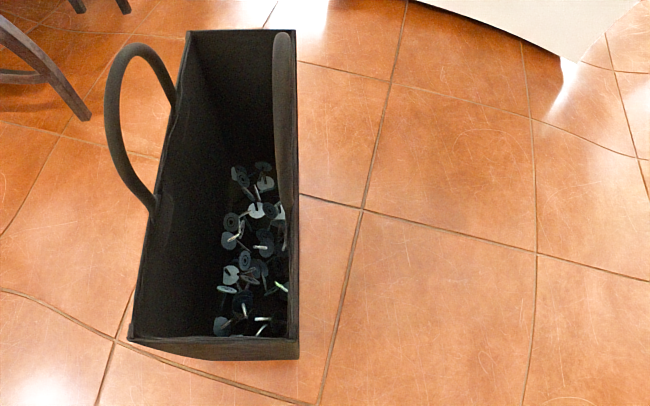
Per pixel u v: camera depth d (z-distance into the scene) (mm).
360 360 621
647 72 1033
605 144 884
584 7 825
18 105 841
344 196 764
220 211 664
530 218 763
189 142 484
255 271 662
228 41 500
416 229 738
